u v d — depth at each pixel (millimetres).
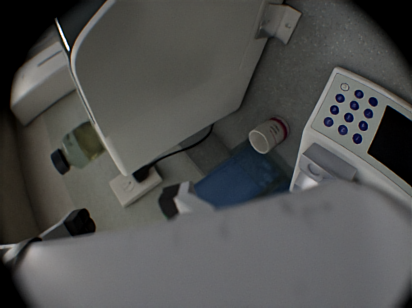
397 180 140
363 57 154
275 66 271
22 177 407
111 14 89
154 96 202
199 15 139
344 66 184
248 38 211
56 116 512
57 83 468
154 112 225
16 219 288
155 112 227
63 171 234
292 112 305
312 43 197
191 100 257
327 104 190
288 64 251
